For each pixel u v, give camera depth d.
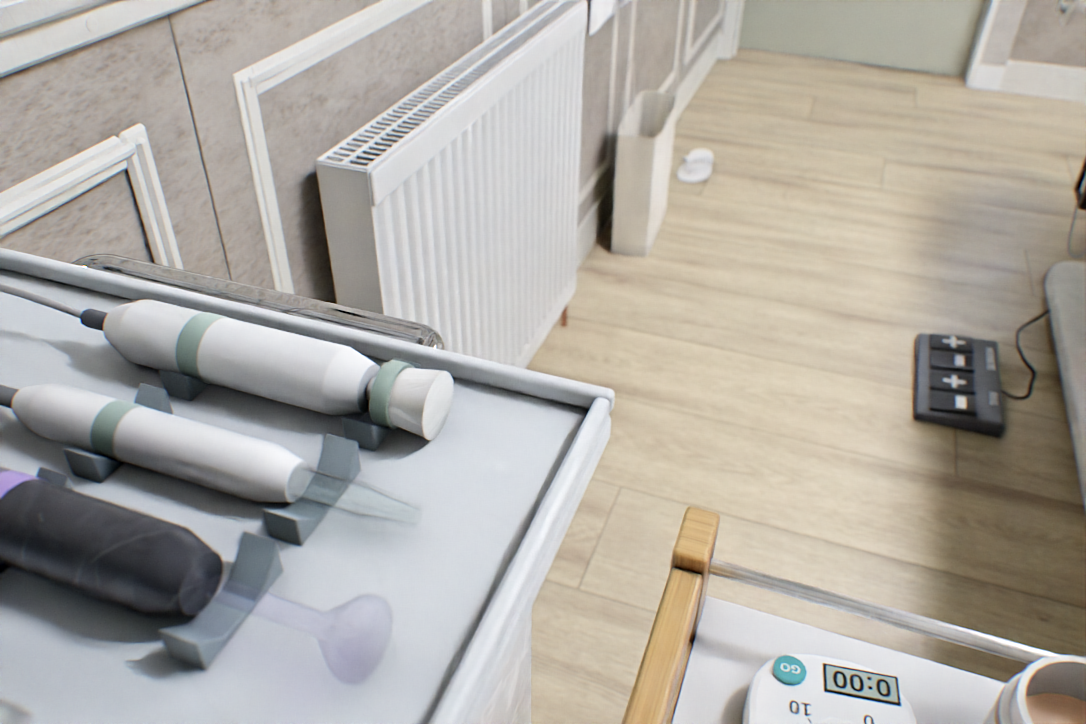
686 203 2.519
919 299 2.112
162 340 0.416
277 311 0.506
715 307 2.074
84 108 0.691
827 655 0.450
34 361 0.444
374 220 0.989
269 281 0.977
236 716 0.288
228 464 0.355
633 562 1.444
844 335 1.985
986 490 1.588
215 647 0.304
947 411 1.713
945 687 0.436
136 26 0.723
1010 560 1.455
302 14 0.929
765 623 0.466
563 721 1.214
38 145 0.659
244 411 0.414
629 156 2.097
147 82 0.747
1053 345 1.961
